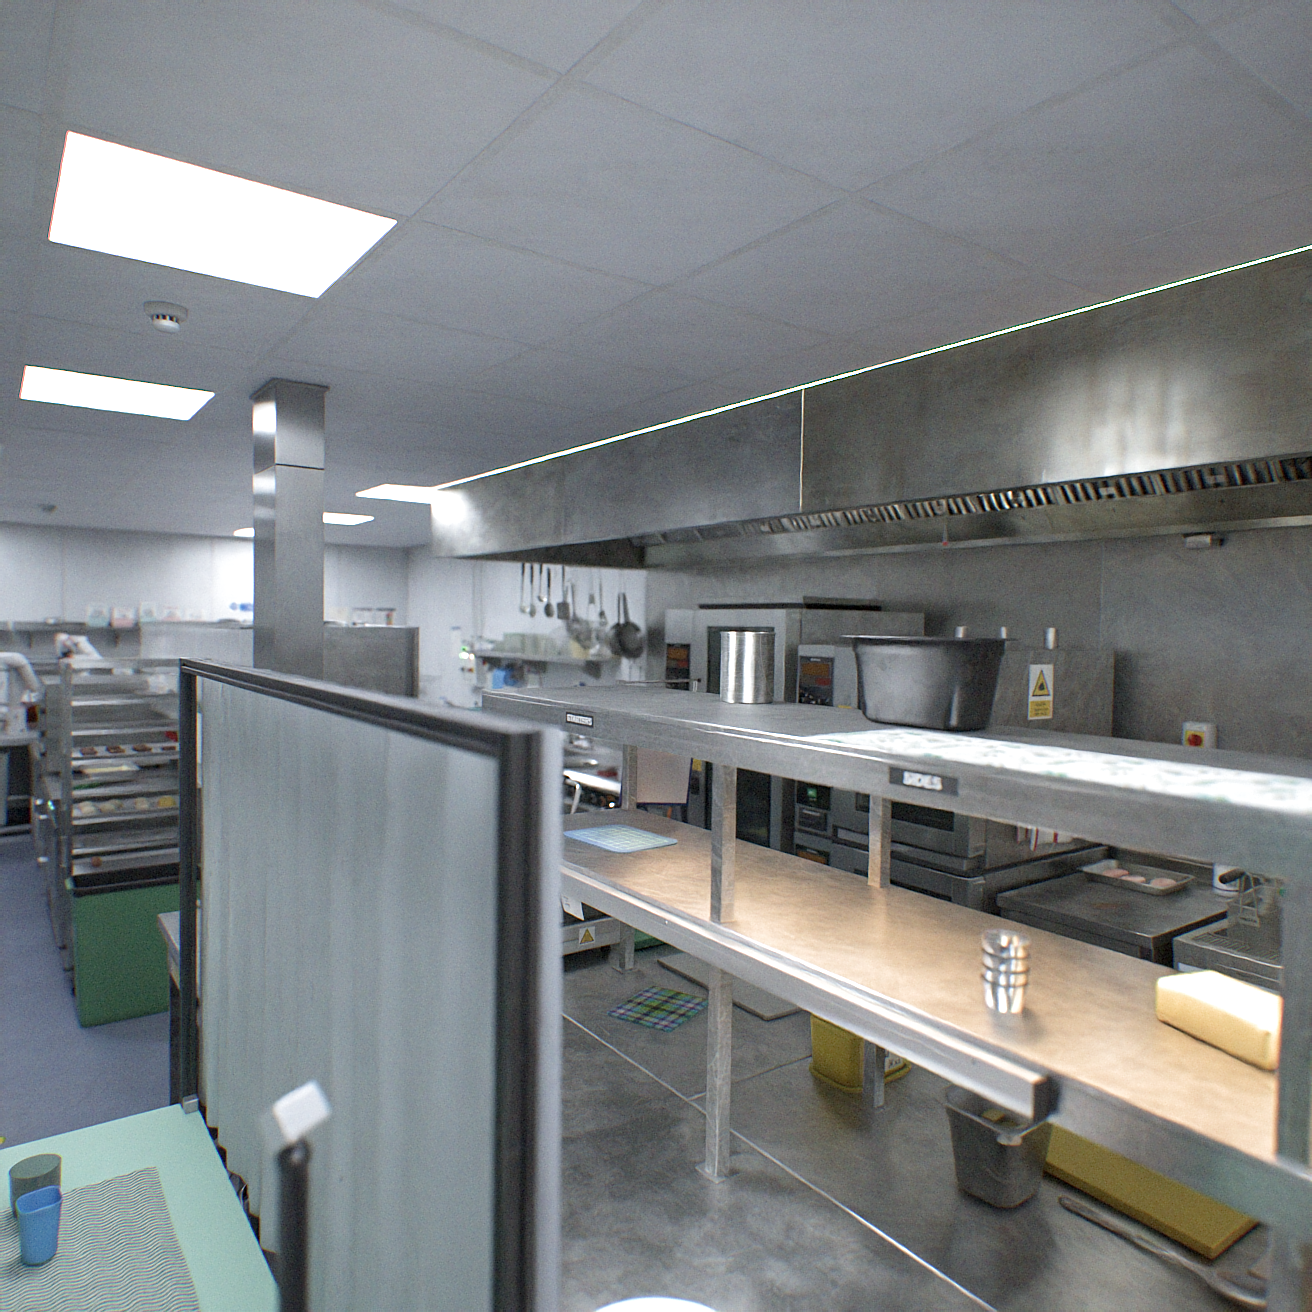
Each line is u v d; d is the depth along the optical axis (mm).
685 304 2305
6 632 8153
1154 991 1289
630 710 1769
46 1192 1619
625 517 3930
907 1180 1568
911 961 1389
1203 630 3569
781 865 1934
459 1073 987
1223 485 3343
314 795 1397
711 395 3214
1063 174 1618
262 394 3224
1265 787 993
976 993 1271
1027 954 1212
